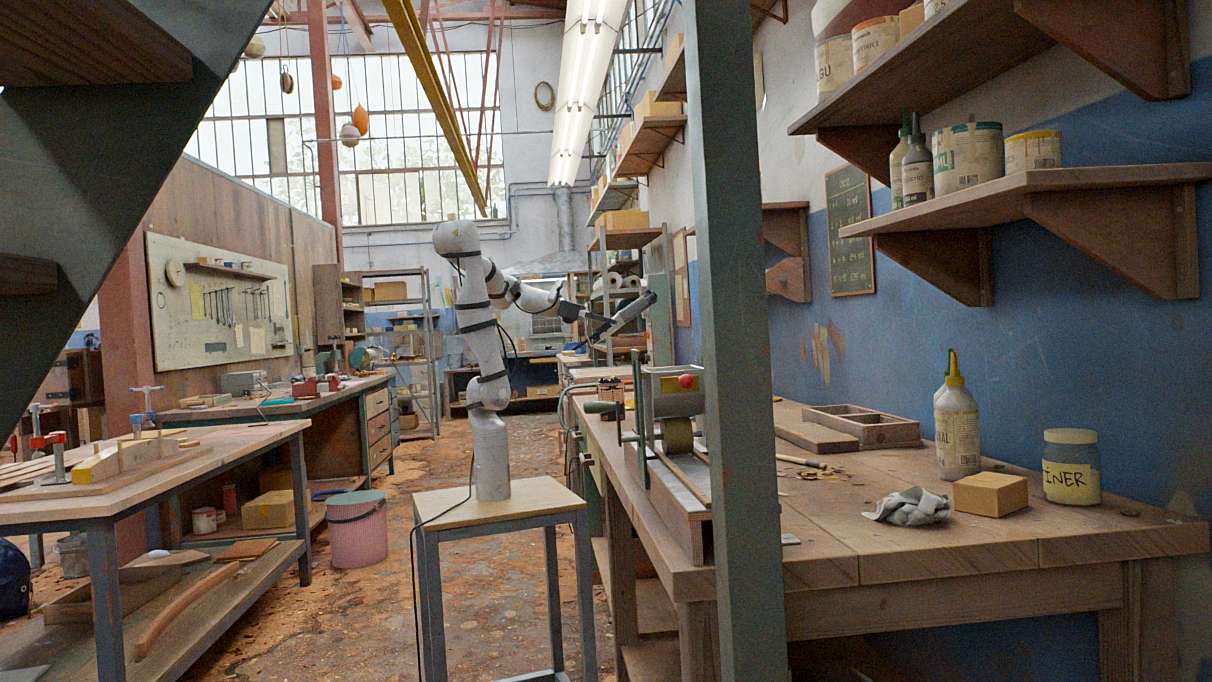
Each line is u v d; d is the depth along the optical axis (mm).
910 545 1012
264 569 3047
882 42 1516
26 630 2537
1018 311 1476
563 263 9834
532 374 10373
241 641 2884
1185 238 1071
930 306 1800
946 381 1367
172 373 3986
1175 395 1126
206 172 4573
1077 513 1112
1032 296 1432
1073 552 1019
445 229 1859
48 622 2569
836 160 2283
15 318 761
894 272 1967
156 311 3812
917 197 1401
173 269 3963
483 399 1914
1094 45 1072
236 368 4842
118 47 671
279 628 2988
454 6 10381
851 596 1044
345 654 2735
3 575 3277
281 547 3355
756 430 781
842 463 1567
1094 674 1333
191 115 773
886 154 1834
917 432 1703
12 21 605
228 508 4208
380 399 5763
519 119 10285
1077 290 1313
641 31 6218
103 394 4007
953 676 1806
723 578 804
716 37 769
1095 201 1077
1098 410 1282
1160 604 1070
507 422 9081
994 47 1315
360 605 3222
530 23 10272
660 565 1059
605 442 2024
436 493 2071
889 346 2021
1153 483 1177
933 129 1736
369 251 10141
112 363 3561
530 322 10124
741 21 771
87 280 767
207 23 772
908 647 2025
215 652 2783
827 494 1314
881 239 1547
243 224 5119
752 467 781
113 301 3556
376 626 2979
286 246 6004
